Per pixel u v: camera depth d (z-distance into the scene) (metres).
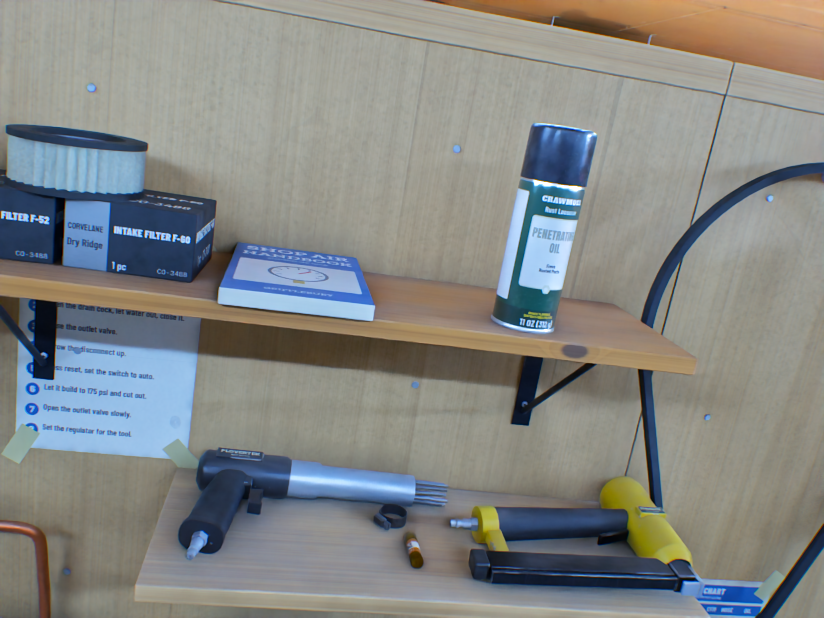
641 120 0.876
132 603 0.964
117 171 0.679
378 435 0.945
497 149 0.863
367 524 0.860
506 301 0.728
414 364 0.924
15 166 0.668
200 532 0.748
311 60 0.810
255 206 0.845
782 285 0.960
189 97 0.804
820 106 0.898
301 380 0.910
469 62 0.832
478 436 0.964
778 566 1.085
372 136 0.840
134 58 0.786
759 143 0.903
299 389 0.913
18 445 0.885
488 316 0.763
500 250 0.897
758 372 0.991
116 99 0.795
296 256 0.821
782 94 0.887
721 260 0.939
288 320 0.671
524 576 0.774
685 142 0.890
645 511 0.886
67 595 0.949
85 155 0.660
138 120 0.804
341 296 0.679
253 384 0.904
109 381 0.879
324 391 0.918
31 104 0.786
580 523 0.877
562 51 0.840
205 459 0.849
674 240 0.923
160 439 0.907
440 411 0.947
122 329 0.864
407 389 0.932
